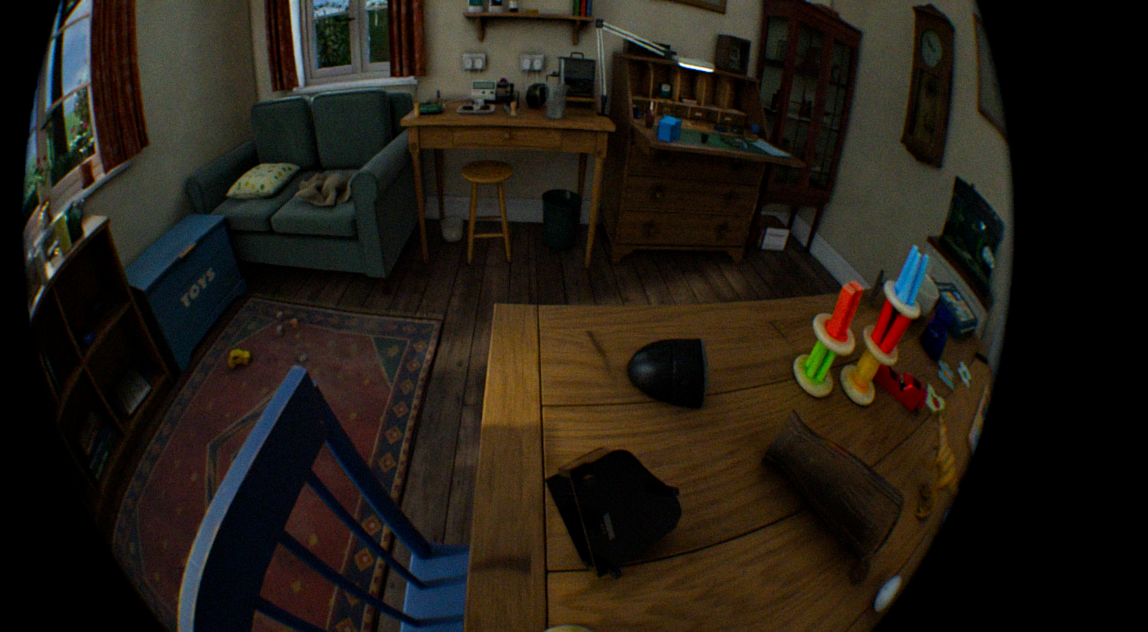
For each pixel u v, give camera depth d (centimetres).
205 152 161.5
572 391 41.8
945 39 60.7
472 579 23.2
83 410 46.9
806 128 207.4
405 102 197.4
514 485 31.4
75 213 50.8
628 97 173.6
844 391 35.4
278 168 177.3
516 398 40.9
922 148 96.9
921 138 102.8
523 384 42.7
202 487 70.8
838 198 186.9
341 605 58.1
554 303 174.8
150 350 92.8
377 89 182.1
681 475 31.1
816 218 205.3
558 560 24.9
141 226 110.6
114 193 89.4
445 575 42.5
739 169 174.5
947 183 83.0
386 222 162.4
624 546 22.7
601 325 52.0
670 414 38.1
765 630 14.4
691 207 189.3
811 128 175.0
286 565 62.4
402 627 33.9
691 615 18.5
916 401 26.0
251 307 153.9
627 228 195.7
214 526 12.8
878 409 30.3
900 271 124.0
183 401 95.9
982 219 44.4
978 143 50.7
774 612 15.6
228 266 151.3
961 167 69.4
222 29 159.4
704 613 18.3
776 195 194.9
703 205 188.6
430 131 169.1
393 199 171.3
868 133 152.2
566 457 34.2
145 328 87.6
